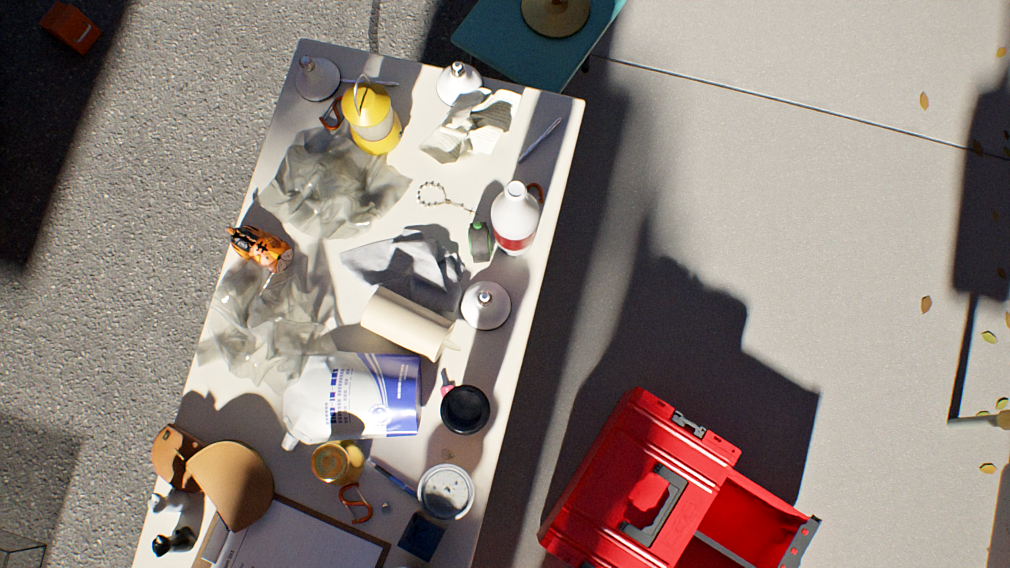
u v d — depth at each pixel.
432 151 1.527
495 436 1.422
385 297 1.402
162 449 1.380
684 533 1.853
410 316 1.390
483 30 1.895
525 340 1.459
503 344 1.456
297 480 1.410
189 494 1.407
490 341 1.458
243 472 1.371
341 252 1.496
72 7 2.317
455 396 1.285
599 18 1.898
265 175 1.531
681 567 2.044
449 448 1.419
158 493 1.314
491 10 1.906
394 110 1.555
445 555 1.380
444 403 1.275
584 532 1.857
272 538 1.384
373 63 1.576
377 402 1.354
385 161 1.533
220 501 1.368
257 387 1.446
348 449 1.366
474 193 1.517
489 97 1.500
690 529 1.856
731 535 2.059
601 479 1.882
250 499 1.372
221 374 1.451
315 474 1.307
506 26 1.896
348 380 1.375
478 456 1.415
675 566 2.045
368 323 1.404
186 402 1.441
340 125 1.550
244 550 1.380
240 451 1.372
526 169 1.525
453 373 1.447
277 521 1.390
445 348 1.456
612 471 1.885
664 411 1.909
